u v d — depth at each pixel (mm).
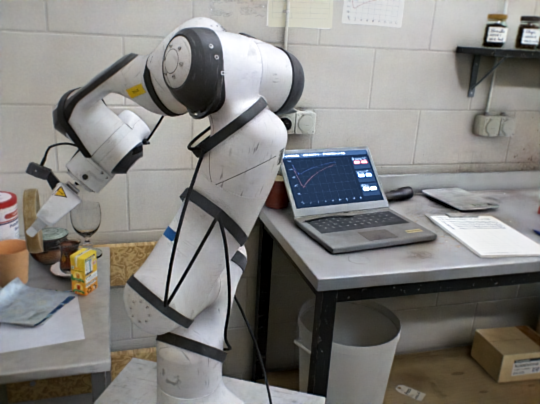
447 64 1810
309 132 1686
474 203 1761
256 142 682
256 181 706
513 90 1917
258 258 1790
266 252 1757
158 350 852
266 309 1827
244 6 1564
